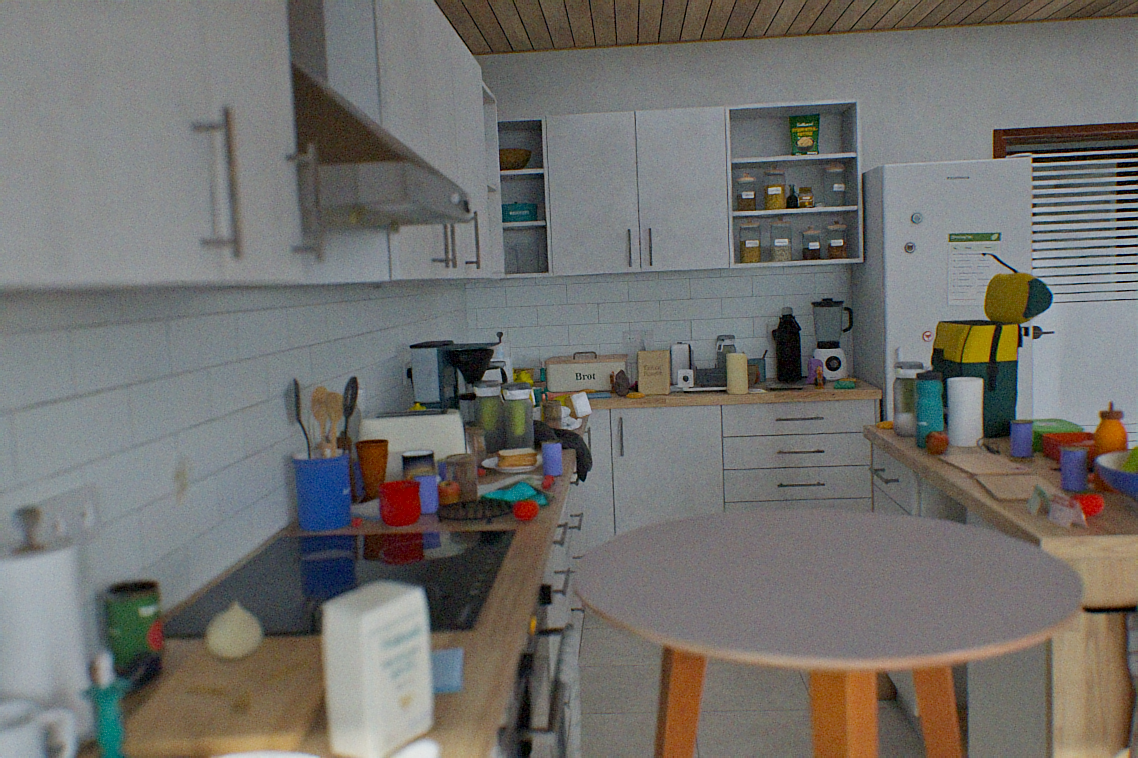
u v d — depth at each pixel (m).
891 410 4.166
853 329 4.744
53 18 0.839
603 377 4.557
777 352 4.601
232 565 1.931
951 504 2.739
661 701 1.602
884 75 4.666
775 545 1.555
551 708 1.657
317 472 2.158
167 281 1.027
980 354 2.829
